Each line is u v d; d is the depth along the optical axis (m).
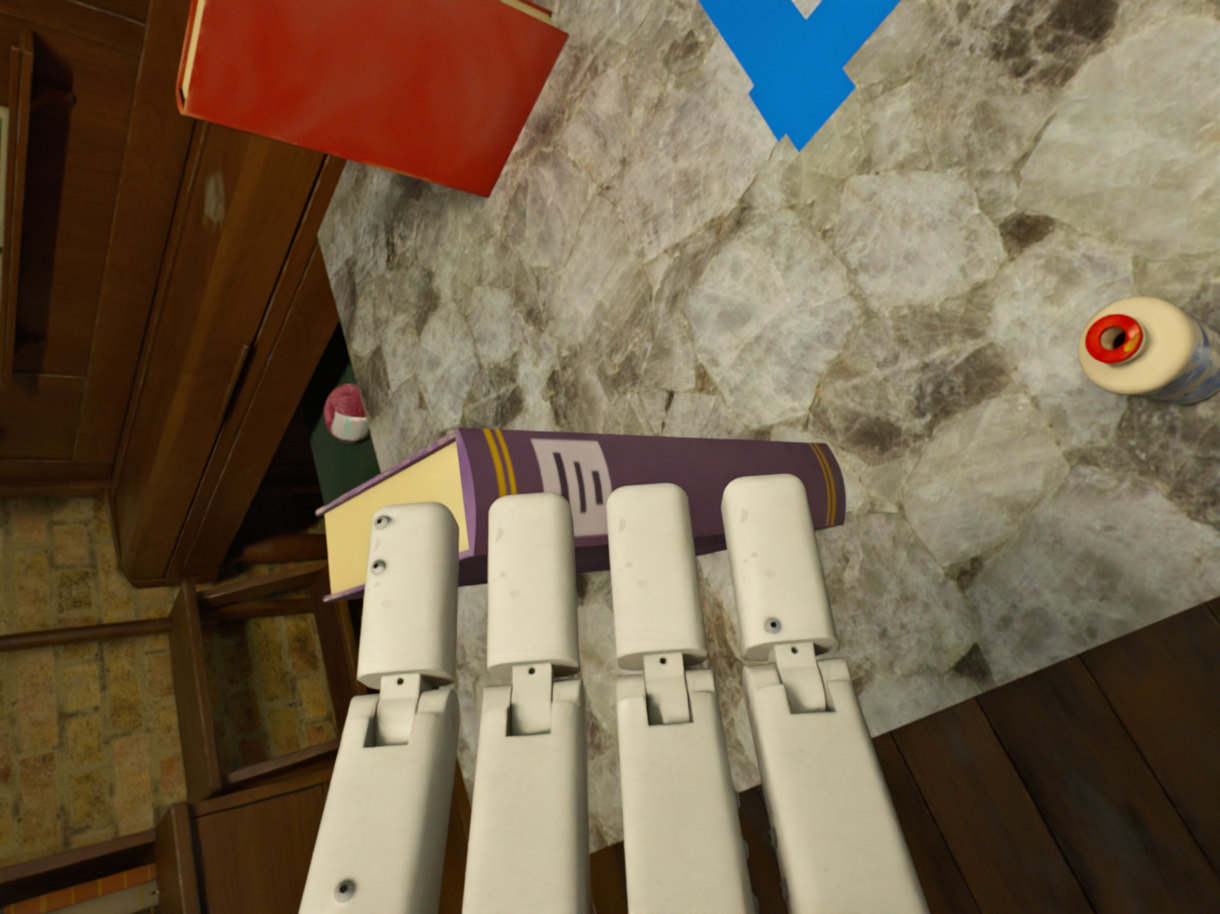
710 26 0.422
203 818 1.233
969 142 0.314
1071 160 0.285
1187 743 0.854
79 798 1.466
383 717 0.111
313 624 1.915
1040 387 0.293
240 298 1.044
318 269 1.044
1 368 1.253
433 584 0.119
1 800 1.400
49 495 1.623
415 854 0.094
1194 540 0.257
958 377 0.317
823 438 0.367
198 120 1.051
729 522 0.125
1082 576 0.282
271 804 1.298
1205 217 0.254
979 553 0.311
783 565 0.118
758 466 0.320
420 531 0.123
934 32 0.325
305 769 1.580
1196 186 0.256
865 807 0.095
